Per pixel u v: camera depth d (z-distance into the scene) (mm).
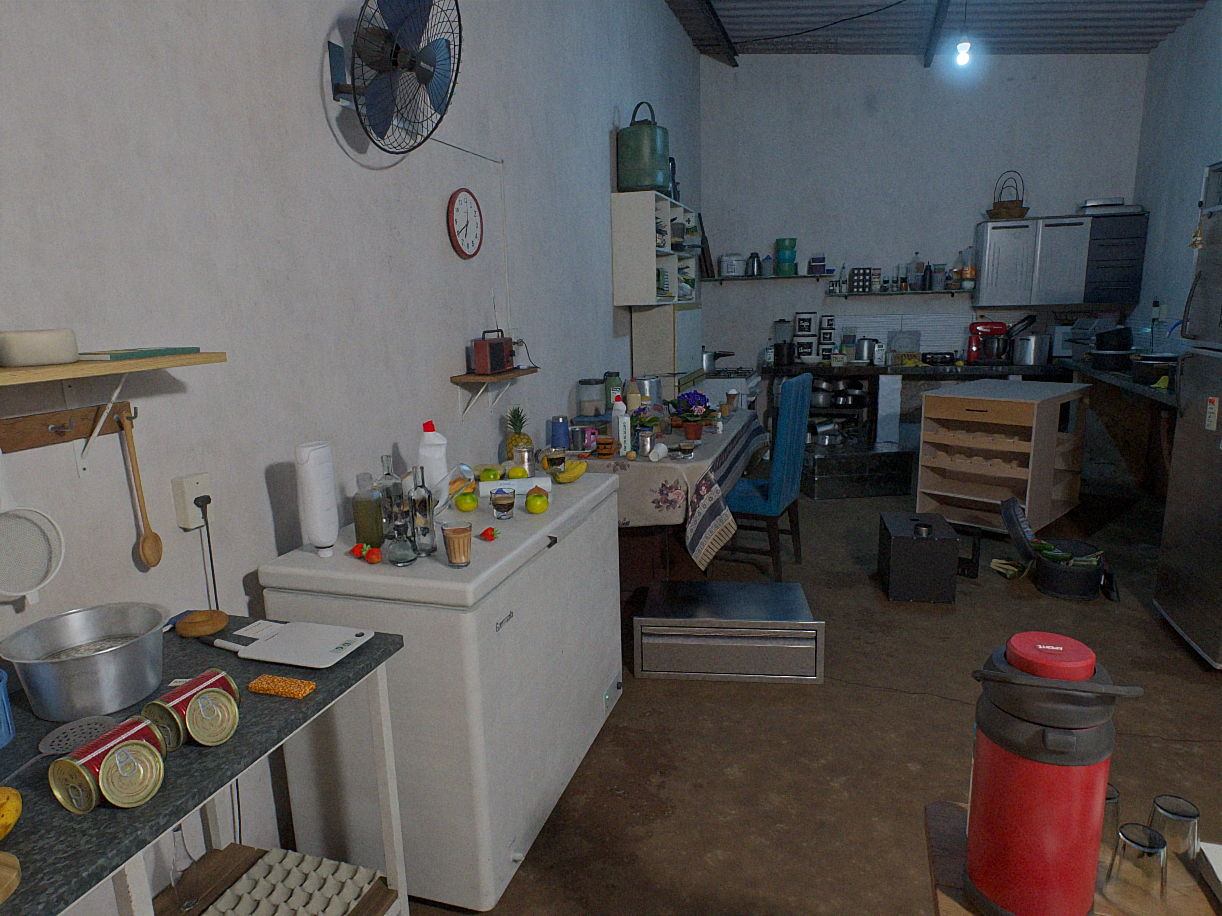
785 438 3960
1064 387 5063
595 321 4626
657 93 5795
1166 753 2588
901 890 2029
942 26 5660
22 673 1307
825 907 1980
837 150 7040
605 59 4621
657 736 2775
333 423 2335
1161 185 5841
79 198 1552
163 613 1466
